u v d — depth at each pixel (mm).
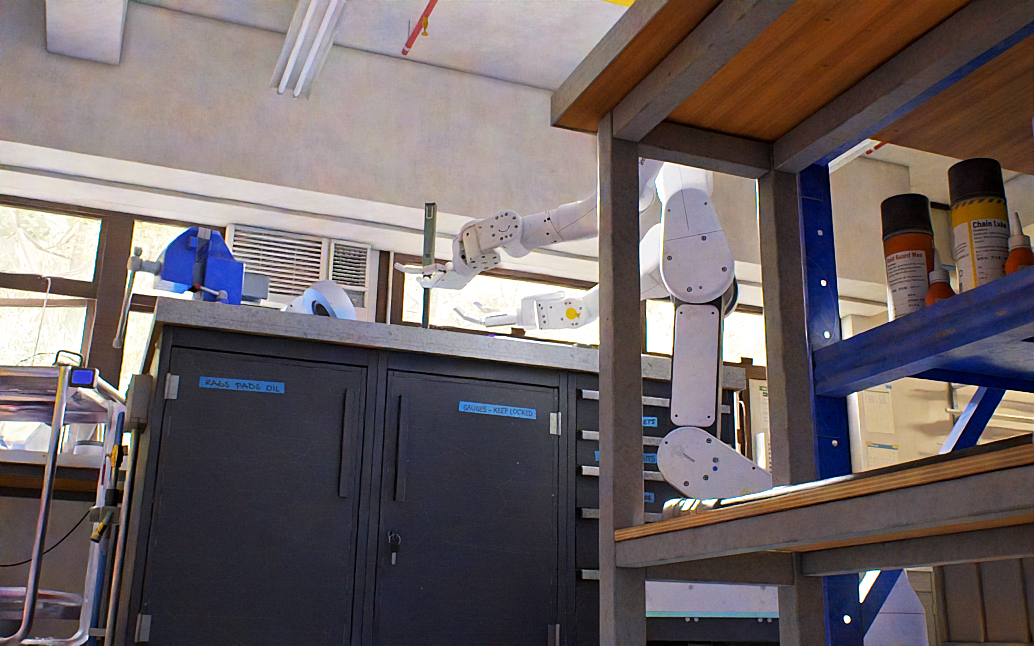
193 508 2312
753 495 1064
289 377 2467
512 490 2594
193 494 2320
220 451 2366
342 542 2410
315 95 5290
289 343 2488
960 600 1307
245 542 2333
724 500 1113
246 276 2639
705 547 1046
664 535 1123
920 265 1413
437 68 5590
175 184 5091
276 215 5359
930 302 1355
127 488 2508
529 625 2518
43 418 3613
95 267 5235
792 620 1294
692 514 1074
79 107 4840
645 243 2648
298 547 2371
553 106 1439
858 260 6297
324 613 2354
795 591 1297
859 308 6650
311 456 2437
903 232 1431
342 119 5309
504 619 2500
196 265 2578
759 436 6334
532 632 2516
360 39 5362
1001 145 1623
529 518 2590
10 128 4703
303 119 5231
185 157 4960
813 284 1497
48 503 3059
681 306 2376
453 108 5561
